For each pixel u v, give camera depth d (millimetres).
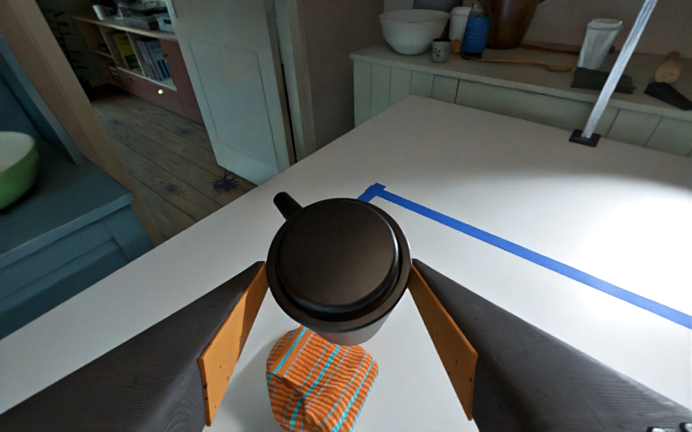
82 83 3366
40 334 470
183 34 1799
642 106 856
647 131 885
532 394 67
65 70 849
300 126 1625
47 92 815
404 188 707
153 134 2836
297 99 1536
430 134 893
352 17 1559
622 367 404
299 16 1347
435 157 800
